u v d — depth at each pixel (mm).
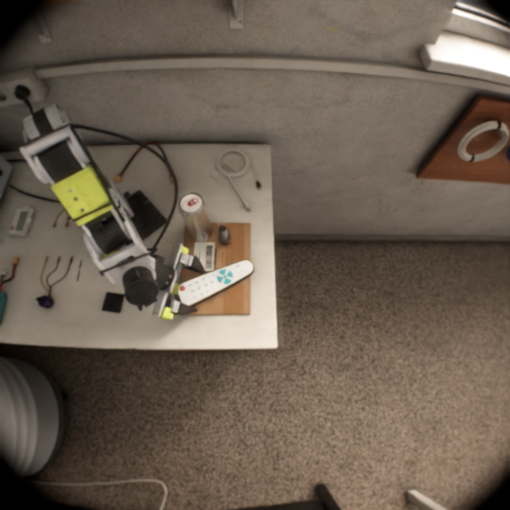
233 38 580
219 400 1268
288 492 1138
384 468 1182
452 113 764
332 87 700
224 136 855
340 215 1325
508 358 1376
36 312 649
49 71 595
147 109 749
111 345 633
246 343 650
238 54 616
